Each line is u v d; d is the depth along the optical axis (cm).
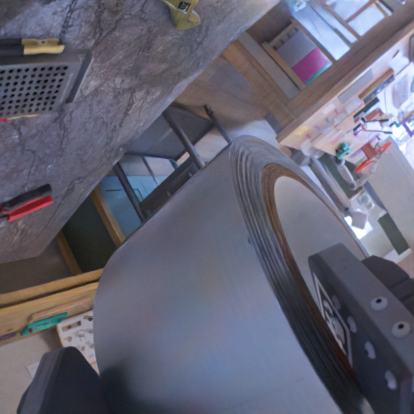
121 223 212.8
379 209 848.2
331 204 13.3
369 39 107.3
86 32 39.2
